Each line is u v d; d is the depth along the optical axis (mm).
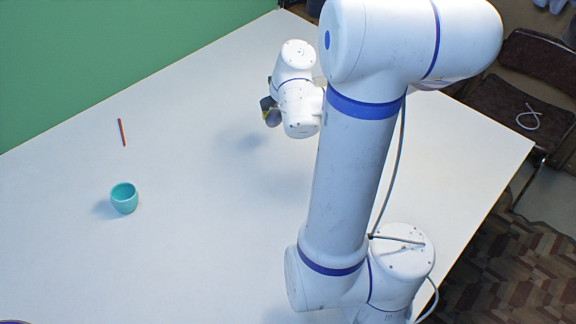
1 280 1260
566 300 2412
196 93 1838
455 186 1651
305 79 1297
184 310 1256
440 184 1650
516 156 1784
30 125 1569
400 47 695
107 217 1423
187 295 1285
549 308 2372
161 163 1585
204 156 1625
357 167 841
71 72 1584
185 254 1367
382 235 1135
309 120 1243
